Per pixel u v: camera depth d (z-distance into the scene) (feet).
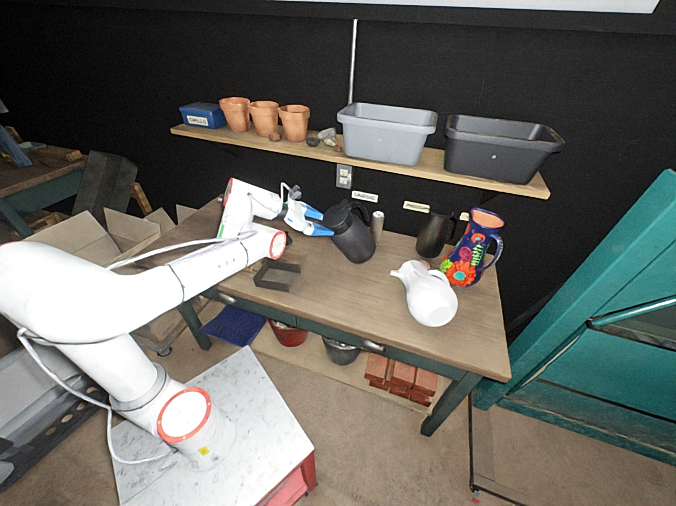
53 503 3.747
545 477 4.174
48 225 6.586
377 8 2.795
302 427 4.560
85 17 4.039
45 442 4.099
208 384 2.881
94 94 4.887
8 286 1.199
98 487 3.891
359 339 3.377
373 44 3.097
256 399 2.786
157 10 3.642
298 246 4.075
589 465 4.311
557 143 2.460
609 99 2.739
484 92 3.035
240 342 4.703
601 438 3.839
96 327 1.213
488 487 3.688
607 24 2.361
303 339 4.861
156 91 4.423
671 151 2.826
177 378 5.091
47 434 4.348
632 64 2.543
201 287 1.667
